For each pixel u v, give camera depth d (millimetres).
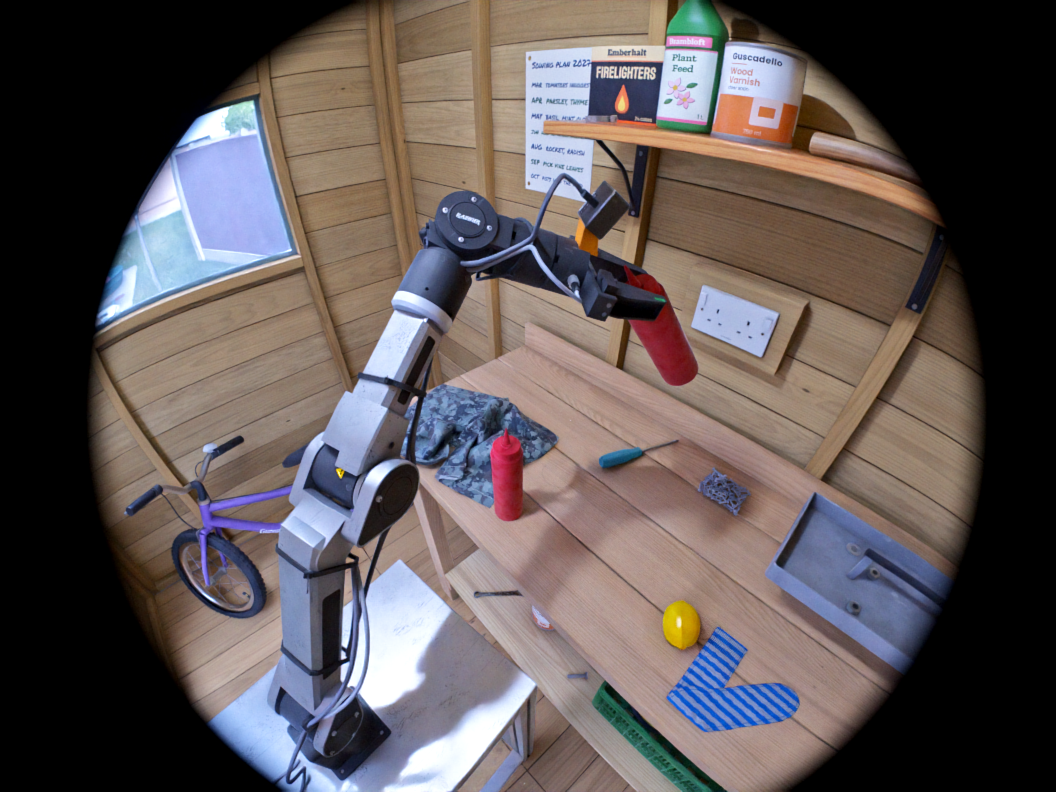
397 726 474
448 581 1285
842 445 641
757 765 420
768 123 415
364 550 1582
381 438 327
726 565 643
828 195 523
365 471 321
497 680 525
